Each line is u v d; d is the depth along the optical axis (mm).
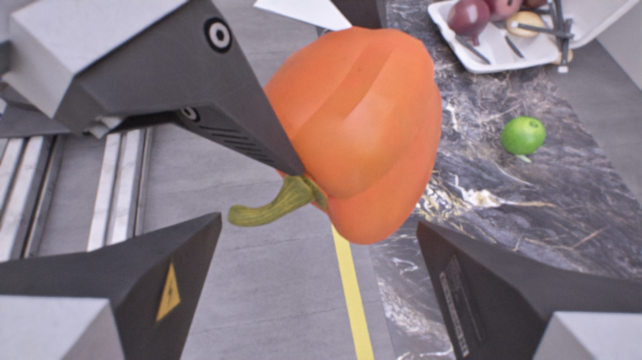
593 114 560
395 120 108
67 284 54
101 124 79
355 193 117
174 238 79
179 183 440
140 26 64
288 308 372
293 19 629
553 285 62
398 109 109
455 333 83
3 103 1439
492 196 464
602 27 534
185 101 75
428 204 450
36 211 391
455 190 464
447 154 494
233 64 84
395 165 118
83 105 66
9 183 382
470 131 520
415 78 114
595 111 564
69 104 70
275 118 100
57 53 55
